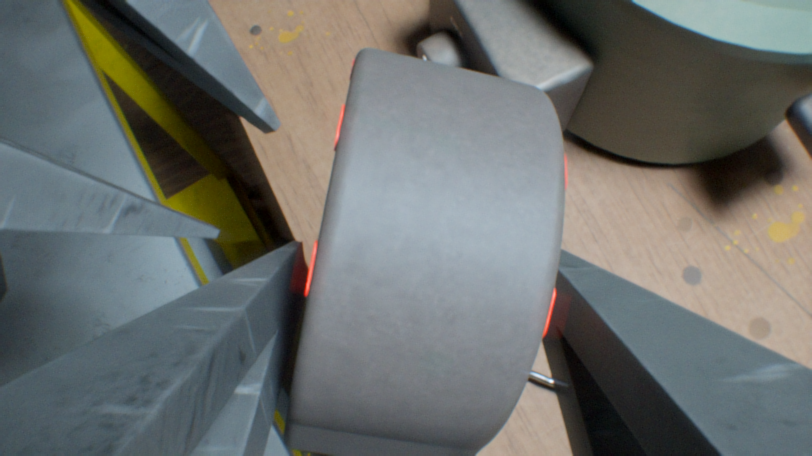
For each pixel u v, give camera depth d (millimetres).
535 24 255
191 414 69
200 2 91
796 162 328
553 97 260
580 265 98
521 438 301
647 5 203
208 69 95
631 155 315
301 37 356
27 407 59
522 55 252
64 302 496
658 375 65
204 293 88
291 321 108
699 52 217
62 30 555
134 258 502
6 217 81
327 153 339
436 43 283
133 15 90
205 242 1007
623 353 73
